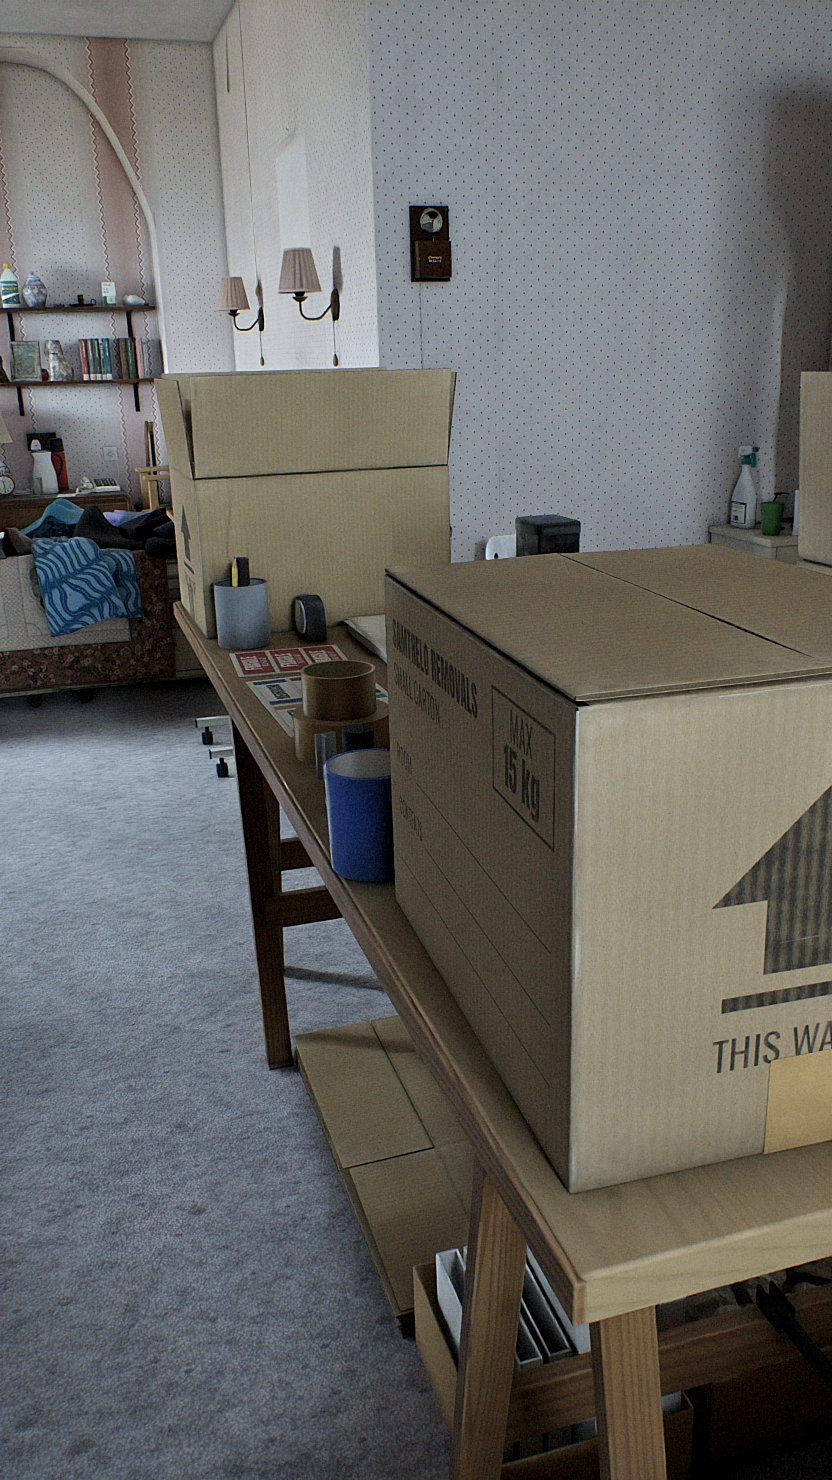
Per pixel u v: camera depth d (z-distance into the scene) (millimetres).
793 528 3786
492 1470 1089
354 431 1871
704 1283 602
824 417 947
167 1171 1821
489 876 707
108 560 4144
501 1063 726
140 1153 1864
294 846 2284
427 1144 1769
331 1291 1579
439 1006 817
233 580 1788
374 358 3616
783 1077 645
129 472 6362
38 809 3313
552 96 3511
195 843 3051
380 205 3452
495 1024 729
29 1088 2039
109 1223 1715
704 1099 635
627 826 573
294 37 4104
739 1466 1315
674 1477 1271
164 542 4184
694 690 567
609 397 3837
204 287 5940
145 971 2419
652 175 3670
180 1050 2139
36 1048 2158
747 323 3908
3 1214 1739
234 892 2766
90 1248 1668
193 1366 1468
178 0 4963
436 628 763
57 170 5851
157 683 4570
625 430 3886
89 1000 2315
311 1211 1728
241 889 2780
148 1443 1365
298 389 1814
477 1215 911
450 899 803
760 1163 652
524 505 3855
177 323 5950
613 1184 637
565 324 3722
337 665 1359
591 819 566
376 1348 1487
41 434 6146
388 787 983
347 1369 1457
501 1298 963
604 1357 832
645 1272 587
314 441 1858
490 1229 915
